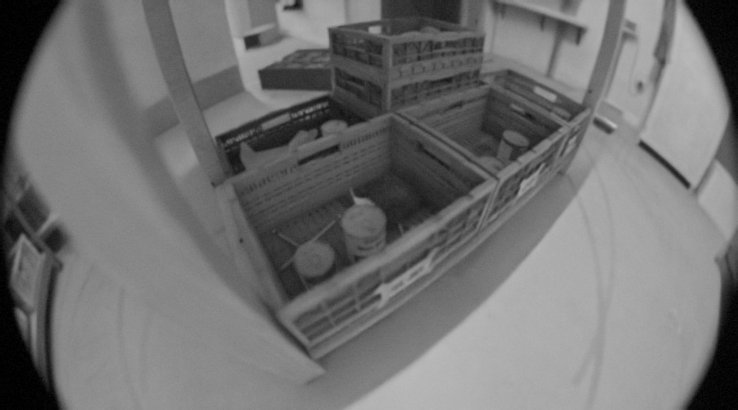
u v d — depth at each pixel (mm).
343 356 534
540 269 658
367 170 645
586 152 1079
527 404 415
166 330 539
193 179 985
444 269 507
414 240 352
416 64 590
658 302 495
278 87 1577
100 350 438
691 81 566
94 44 53
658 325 442
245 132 721
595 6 1160
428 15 2401
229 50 1392
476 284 646
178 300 147
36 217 511
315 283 399
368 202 577
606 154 1079
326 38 2368
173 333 537
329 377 499
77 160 63
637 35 978
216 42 1293
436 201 583
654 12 704
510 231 759
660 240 665
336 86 794
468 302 613
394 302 464
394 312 607
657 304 492
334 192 623
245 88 1706
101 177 77
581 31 1412
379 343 555
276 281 384
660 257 611
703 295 420
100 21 55
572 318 542
